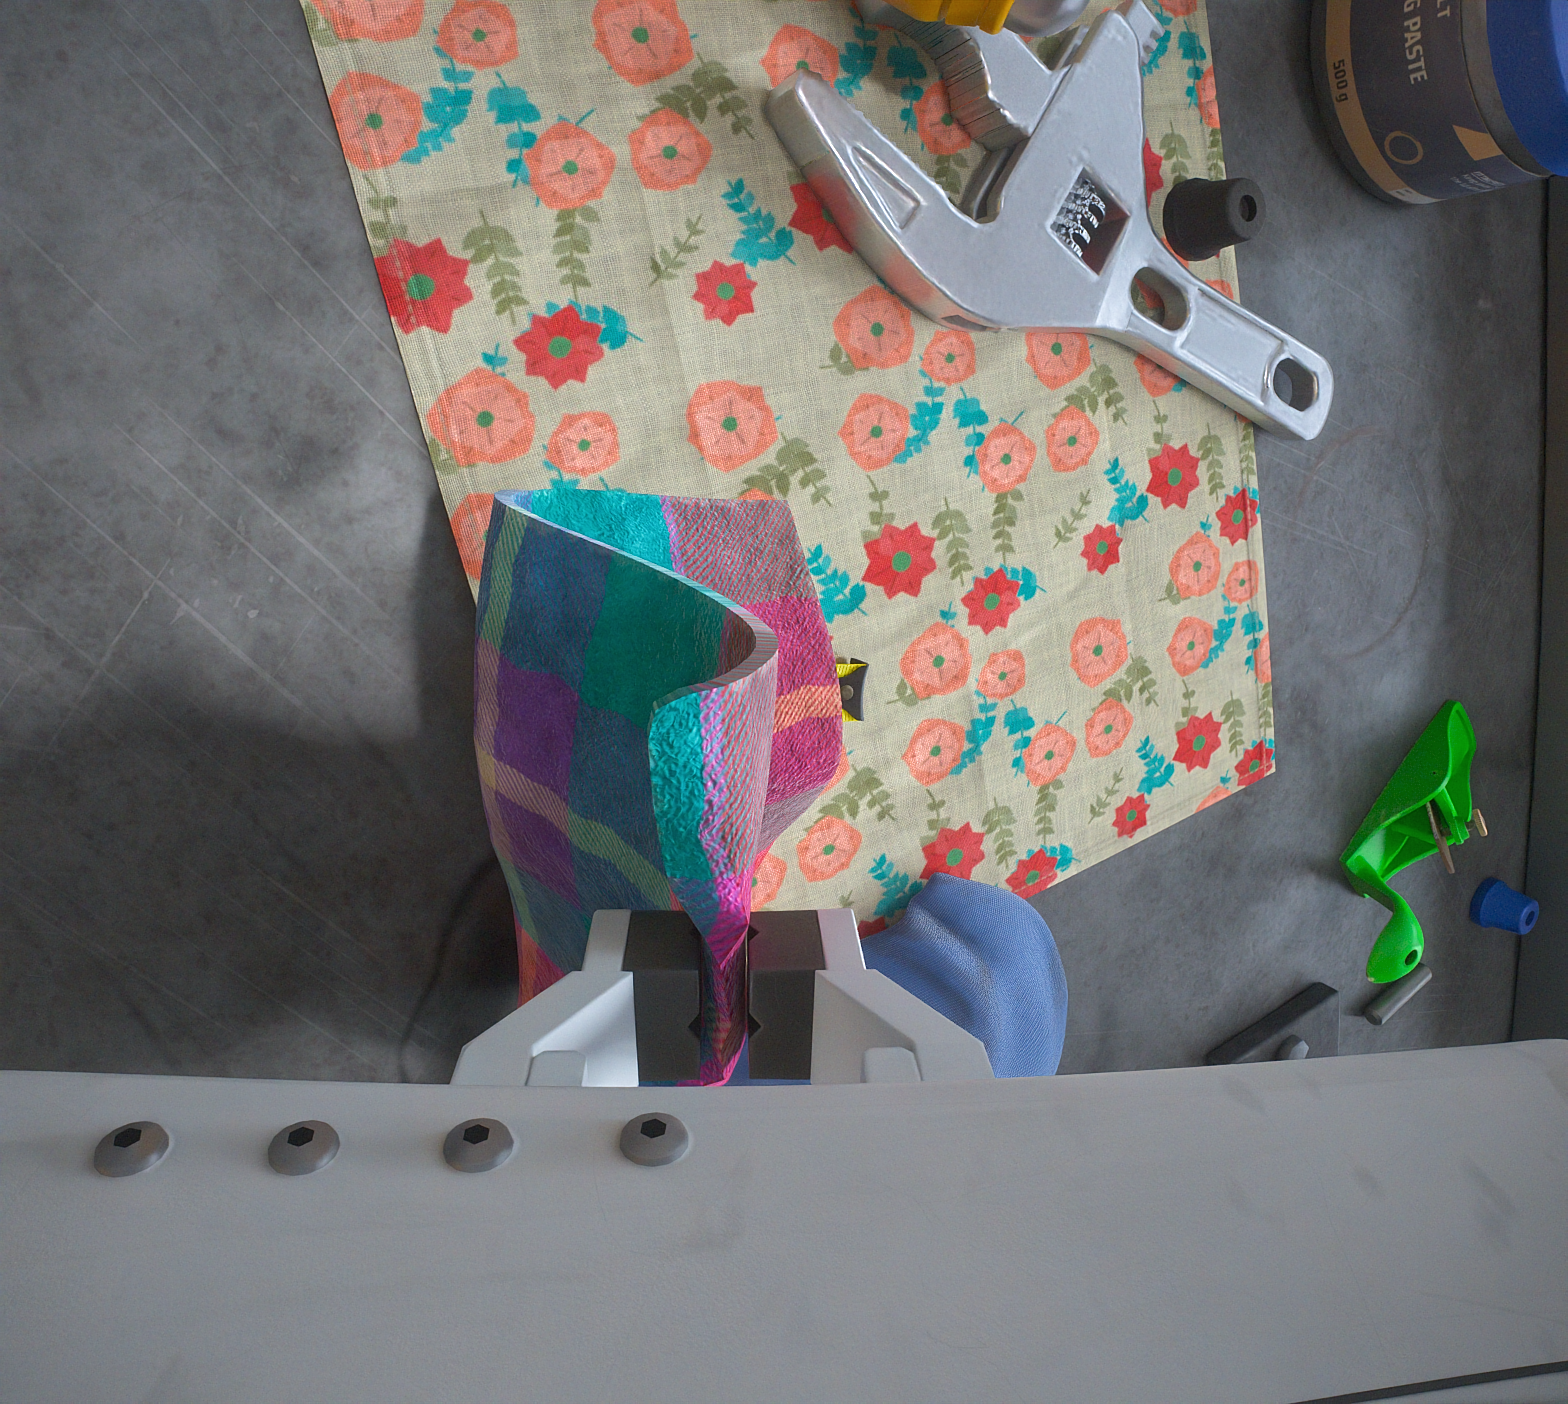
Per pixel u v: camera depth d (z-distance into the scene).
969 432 0.283
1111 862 0.347
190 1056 0.232
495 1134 0.084
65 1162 0.079
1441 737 0.405
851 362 0.264
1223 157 0.301
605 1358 0.066
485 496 0.233
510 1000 0.264
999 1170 0.083
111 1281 0.069
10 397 0.189
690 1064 0.131
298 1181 0.079
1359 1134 0.086
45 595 0.199
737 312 0.248
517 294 0.225
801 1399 0.064
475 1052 0.107
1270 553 0.348
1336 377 0.344
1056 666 0.315
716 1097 0.092
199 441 0.206
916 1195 0.081
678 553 0.210
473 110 0.212
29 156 0.181
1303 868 0.396
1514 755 0.453
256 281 0.203
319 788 0.233
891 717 0.293
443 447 0.226
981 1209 0.079
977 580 0.296
